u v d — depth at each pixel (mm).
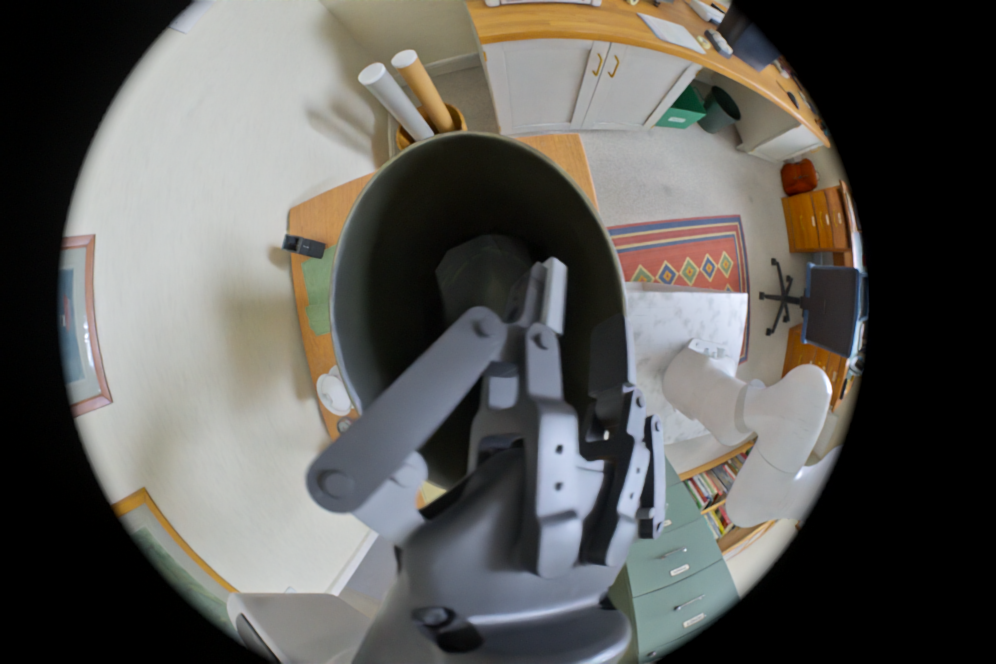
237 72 245
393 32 717
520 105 795
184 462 179
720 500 662
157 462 120
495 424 66
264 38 258
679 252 983
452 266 340
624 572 445
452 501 52
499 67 560
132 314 142
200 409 258
